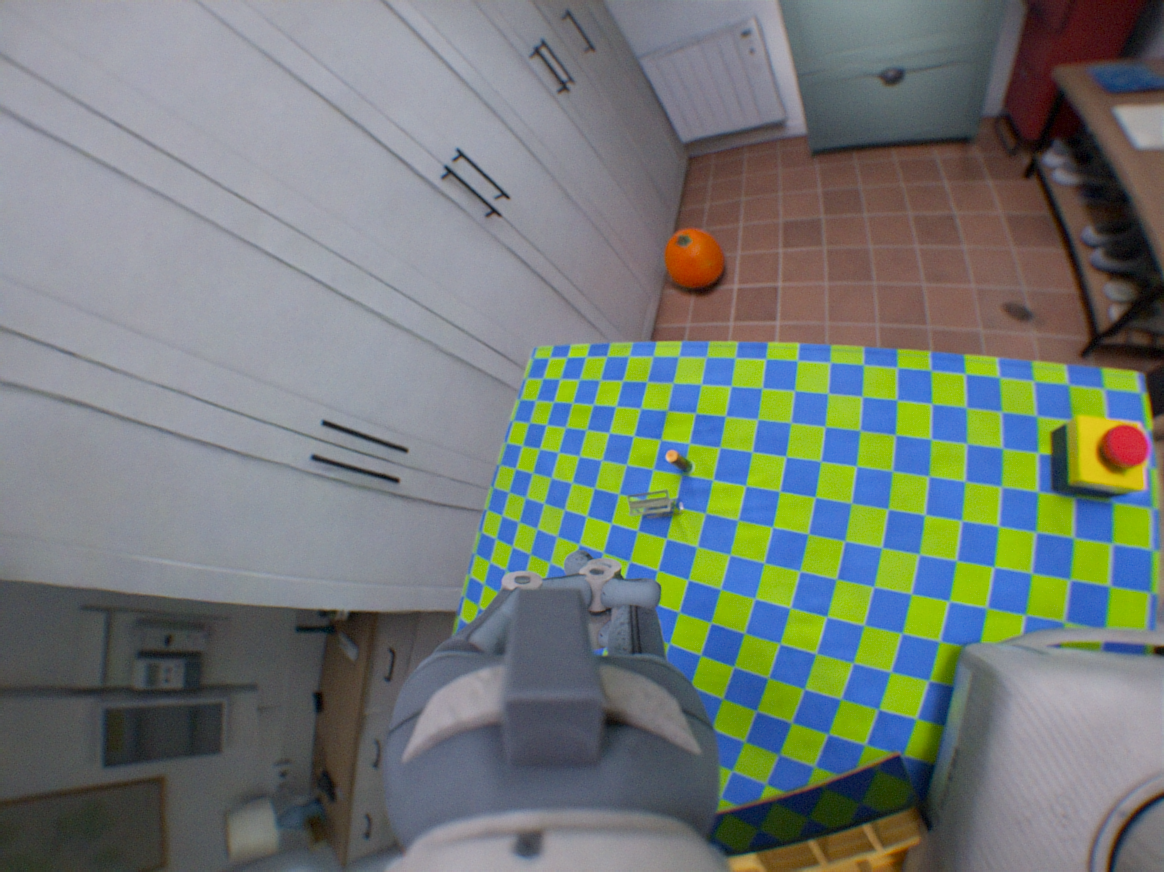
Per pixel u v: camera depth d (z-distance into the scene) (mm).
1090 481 180
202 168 360
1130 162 365
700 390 508
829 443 391
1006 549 244
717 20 1073
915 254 1068
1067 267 701
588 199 1200
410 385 789
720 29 1057
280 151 458
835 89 1041
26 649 372
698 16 1079
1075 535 203
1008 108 778
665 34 1205
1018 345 792
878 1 659
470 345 901
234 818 646
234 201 418
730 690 366
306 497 614
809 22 827
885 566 318
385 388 739
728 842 238
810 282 1309
